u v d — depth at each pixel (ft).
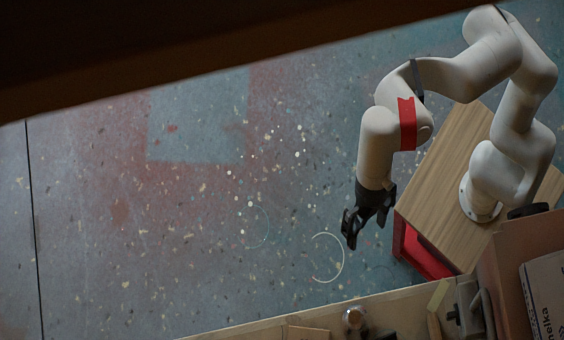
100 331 11.278
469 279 7.155
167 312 11.230
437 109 11.286
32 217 11.604
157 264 11.339
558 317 5.308
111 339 11.248
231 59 0.889
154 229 11.414
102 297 11.344
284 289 11.126
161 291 11.279
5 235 11.602
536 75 7.021
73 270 11.437
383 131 6.417
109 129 11.684
